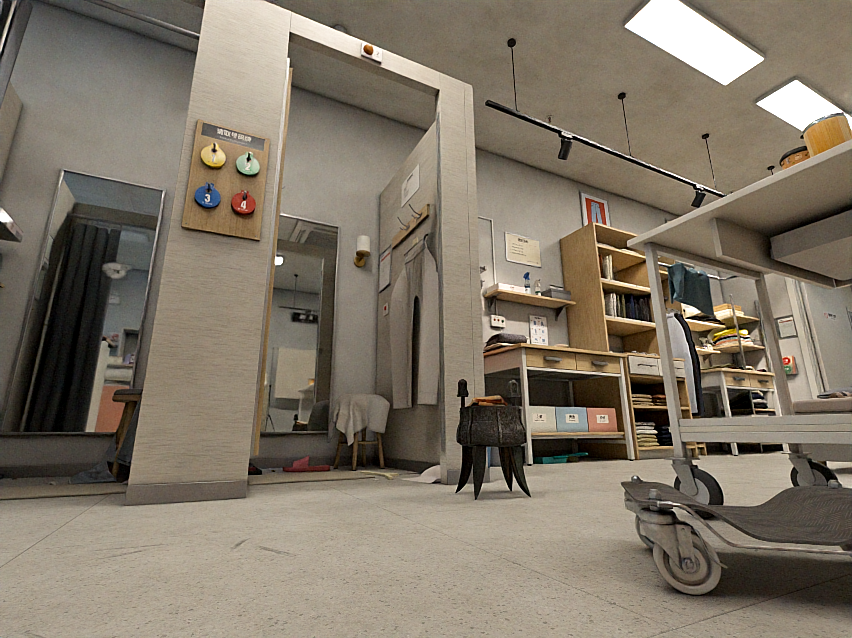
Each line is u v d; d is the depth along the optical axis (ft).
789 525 2.133
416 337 8.872
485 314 12.769
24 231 8.269
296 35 6.809
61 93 9.100
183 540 3.014
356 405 8.818
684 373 13.004
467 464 5.323
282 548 2.793
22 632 1.622
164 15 9.678
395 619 1.722
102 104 9.408
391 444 9.421
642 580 2.162
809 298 16.498
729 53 10.561
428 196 9.113
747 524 2.161
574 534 3.142
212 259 5.440
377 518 3.762
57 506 4.461
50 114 8.919
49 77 9.069
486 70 11.184
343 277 11.009
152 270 9.096
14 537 3.123
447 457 6.260
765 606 1.834
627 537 3.046
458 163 7.682
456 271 7.109
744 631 1.606
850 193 3.543
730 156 14.720
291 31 6.752
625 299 14.201
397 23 9.890
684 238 4.354
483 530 3.283
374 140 12.428
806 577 2.196
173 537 3.102
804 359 15.932
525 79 11.474
